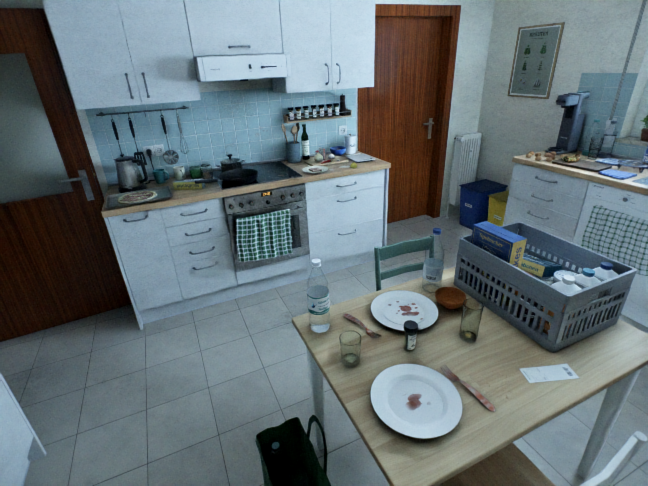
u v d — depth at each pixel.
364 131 3.381
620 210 2.338
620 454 0.828
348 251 3.116
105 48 2.116
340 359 1.243
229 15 2.310
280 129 3.059
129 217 2.286
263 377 2.157
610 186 2.359
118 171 2.461
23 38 2.038
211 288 2.709
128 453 1.764
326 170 2.811
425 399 1.078
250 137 2.980
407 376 1.150
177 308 2.726
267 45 2.468
